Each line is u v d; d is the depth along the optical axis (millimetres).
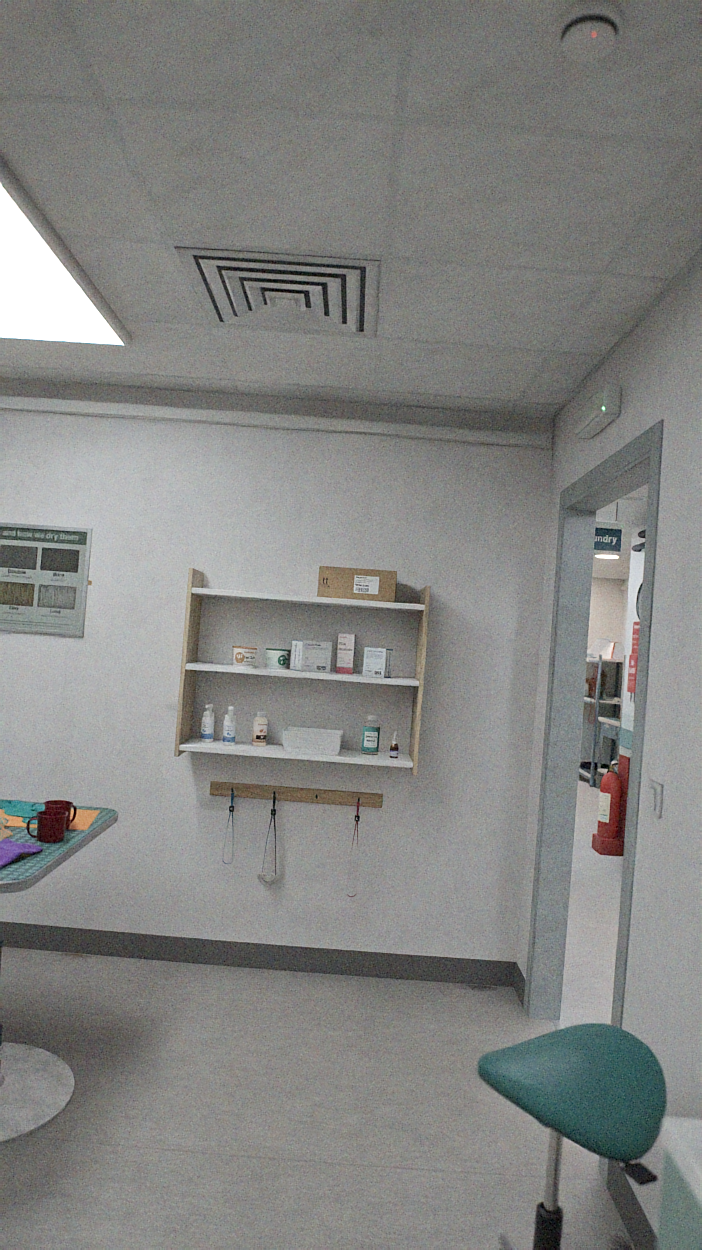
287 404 3607
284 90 1551
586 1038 1714
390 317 2629
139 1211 1978
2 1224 1889
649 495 2311
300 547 3591
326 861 3556
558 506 3417
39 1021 2903
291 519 3594
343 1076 2699
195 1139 2292
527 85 1484
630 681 6107
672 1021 1892
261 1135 2337
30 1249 1818
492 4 1296
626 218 1917
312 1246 1907
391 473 3599
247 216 2047
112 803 3563
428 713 3572
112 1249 1843
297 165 1805
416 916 3549
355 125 1645
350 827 3559
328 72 1491
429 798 3562
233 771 3566
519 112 1563
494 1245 1951
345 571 3360
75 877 3554
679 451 2127
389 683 3326
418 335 2766
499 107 1554
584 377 3052
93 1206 1981
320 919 3549
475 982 3535
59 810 2439
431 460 3600
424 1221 2022
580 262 2156
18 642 3581
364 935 3547
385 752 3561
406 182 1841
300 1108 2491
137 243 2231
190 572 3334
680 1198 948
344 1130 2393
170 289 2530
